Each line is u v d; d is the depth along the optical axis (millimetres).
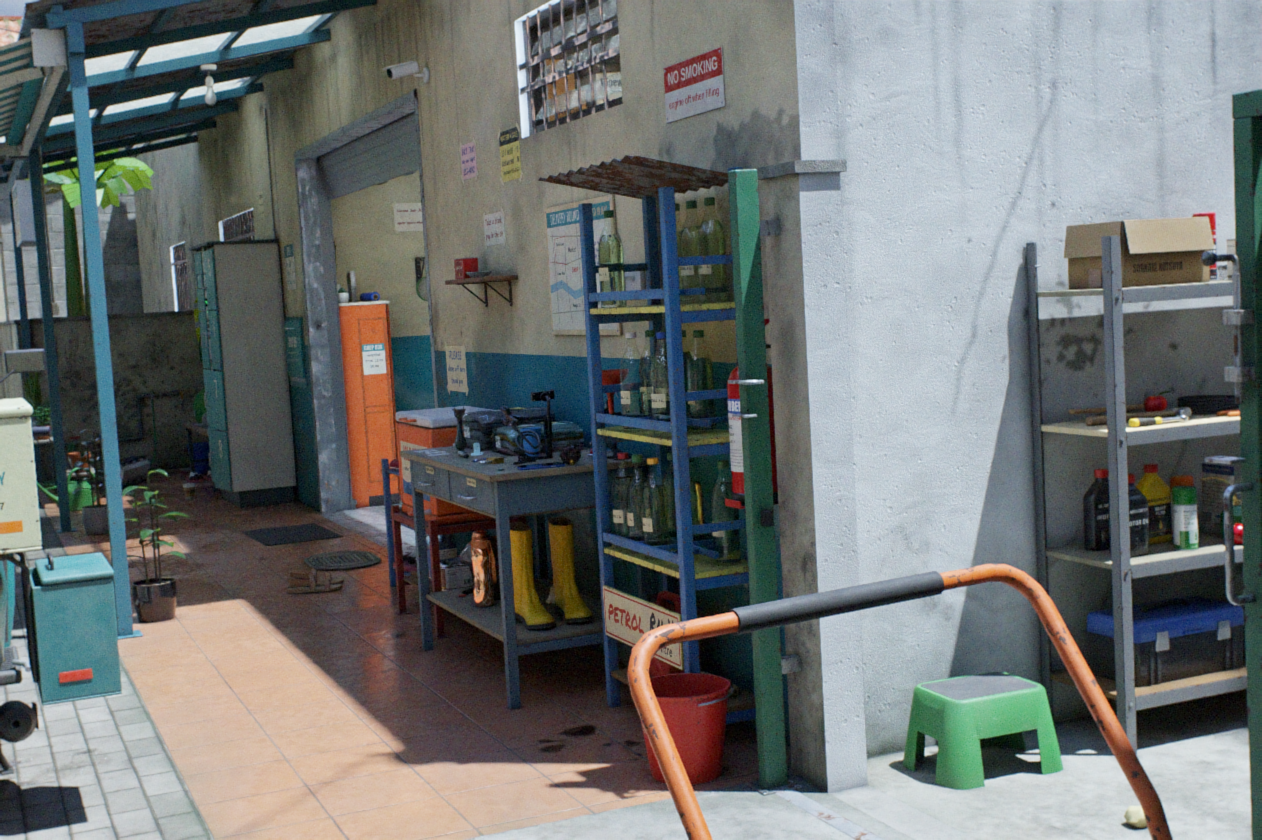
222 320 10521
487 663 5676
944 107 4287
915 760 4164
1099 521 4383
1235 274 2434
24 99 7726
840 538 4003
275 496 10743
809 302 3931
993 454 4412
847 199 4179
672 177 4441
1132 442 4151
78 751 4831
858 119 4180
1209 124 4663
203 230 13739
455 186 6910
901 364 4274
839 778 4038
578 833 3832
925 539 4335
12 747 4923
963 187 4325
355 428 10262
